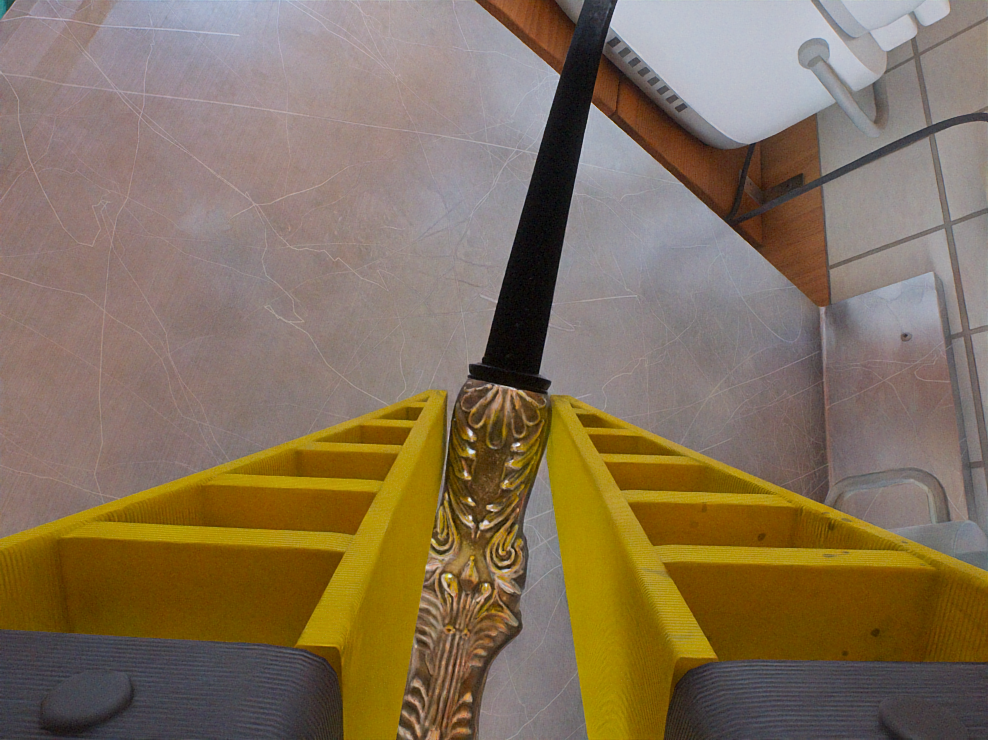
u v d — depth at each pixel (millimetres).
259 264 248
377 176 294
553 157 129
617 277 390
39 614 55
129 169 225
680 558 58
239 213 247
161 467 209
